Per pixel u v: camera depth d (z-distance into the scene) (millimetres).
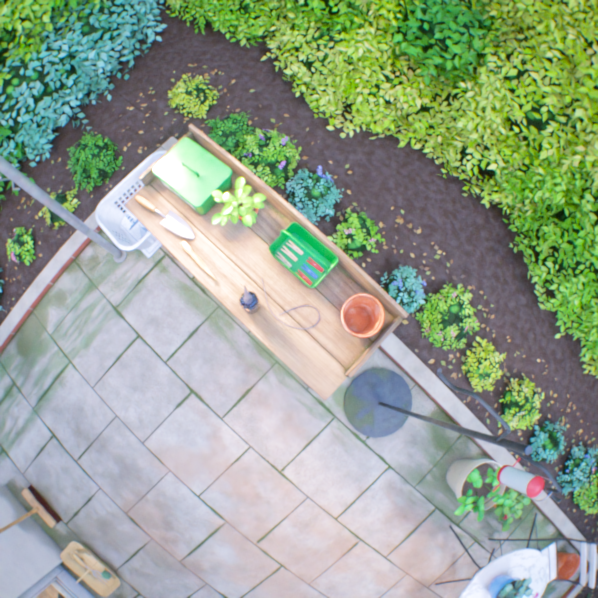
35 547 2039
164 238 1654
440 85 1981
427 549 2281
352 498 2332
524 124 1690
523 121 1593
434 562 2267
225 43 2664
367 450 2369
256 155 2280
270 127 2562
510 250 2472
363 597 2238
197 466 2353
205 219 1664
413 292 2283
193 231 1657
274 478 2348
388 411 2359
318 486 2342
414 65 2018
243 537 2298
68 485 2321
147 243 2398
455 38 1499
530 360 2384
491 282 2444
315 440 2377
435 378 2347
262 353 2437
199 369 2424
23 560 1829
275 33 2566
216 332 2450
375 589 2246
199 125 2565
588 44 1080
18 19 1442
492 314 2420
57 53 1828
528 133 1674
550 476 788
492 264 2459
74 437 2363
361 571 2266
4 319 2402
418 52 1844
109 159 2427
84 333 2445
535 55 1306
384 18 1746
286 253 1633
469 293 2274
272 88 2604
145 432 2375
